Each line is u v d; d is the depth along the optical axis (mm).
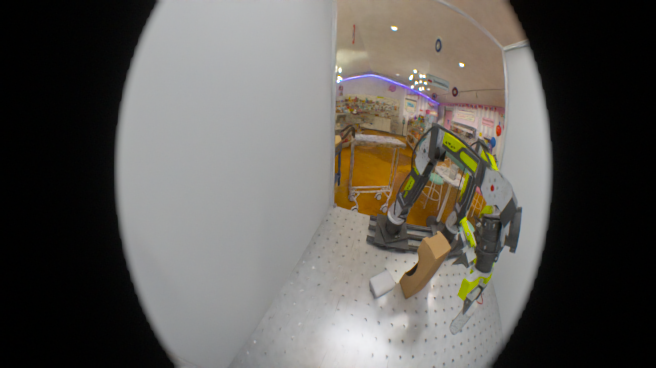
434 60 2342
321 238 580
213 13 54
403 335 200
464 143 160
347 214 724
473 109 2524
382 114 8284
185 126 81
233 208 192
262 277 269
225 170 170
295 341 212
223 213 168
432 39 1592
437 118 6038
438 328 156
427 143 304
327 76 504
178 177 76
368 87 8084
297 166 403
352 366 157
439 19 915
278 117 289
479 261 88
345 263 471
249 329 181
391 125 8252
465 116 3183
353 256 498
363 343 212
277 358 149
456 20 597
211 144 136
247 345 143
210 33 70
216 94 126
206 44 73
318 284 397
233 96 161
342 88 8821
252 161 233
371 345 202
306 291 365
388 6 1424
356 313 301
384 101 7934
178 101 58
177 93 53
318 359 173
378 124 8272
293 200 403
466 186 318
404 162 3693
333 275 426
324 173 628
